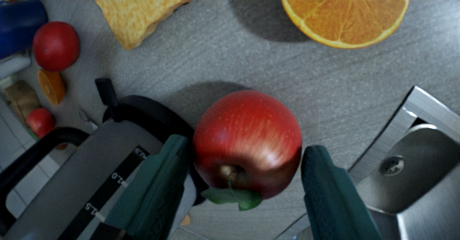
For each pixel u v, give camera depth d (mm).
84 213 105
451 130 102
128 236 51
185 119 194
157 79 178
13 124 431
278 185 106
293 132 108
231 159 99
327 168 88
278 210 230
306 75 131
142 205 63
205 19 132
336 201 69
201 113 183
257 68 141
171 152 95
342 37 83
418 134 244
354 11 74
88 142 153
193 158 116
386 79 110
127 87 200
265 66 138
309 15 83
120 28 138
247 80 149
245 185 116
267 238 288
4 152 347
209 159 106
